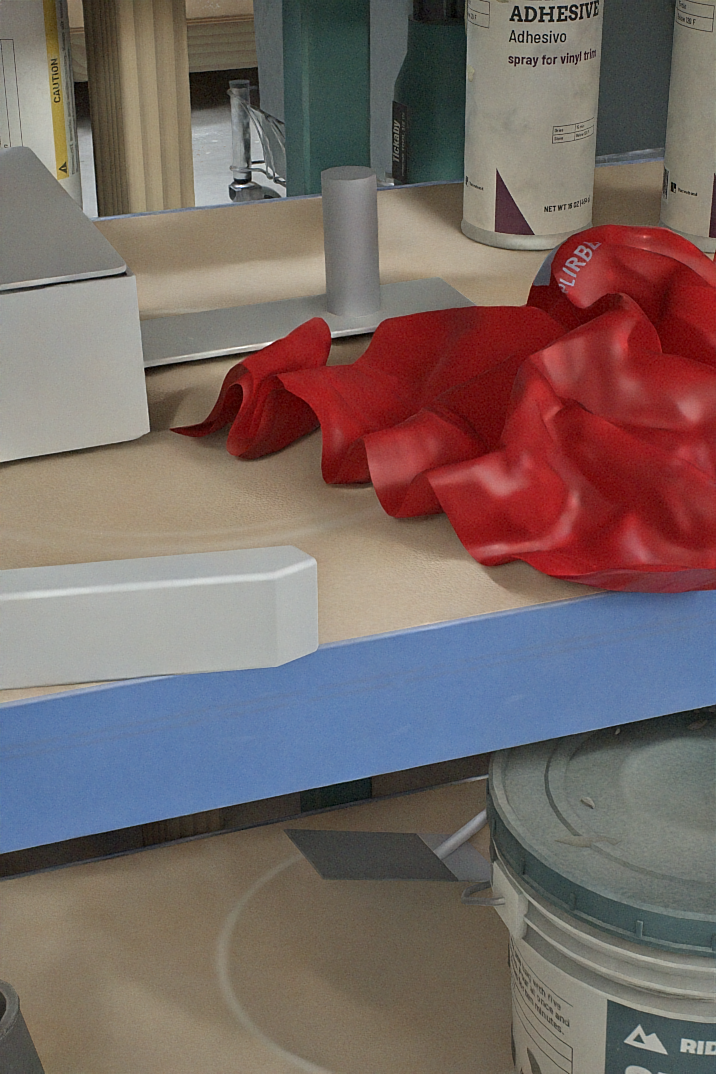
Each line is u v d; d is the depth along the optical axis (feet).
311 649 1.786
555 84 2.793
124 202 3.242
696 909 2.493
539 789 2.775
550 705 1.928
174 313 2.660
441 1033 3.190
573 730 1.954
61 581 1.708
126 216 3.084
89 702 1.733
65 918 3.476
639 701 1.968
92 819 1.792
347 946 3.399
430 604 1.880
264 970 3.340
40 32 3.104
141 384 2.158
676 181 2.892
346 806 3.796
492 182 2.883
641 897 2.517
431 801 3.811
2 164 2.544
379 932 3.435
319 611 1.868
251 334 2.479
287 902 3.516
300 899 3.523
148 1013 3.240
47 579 1.712
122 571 1.725
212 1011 3.243
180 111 3.177
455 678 1.869
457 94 4.429
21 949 3.396
